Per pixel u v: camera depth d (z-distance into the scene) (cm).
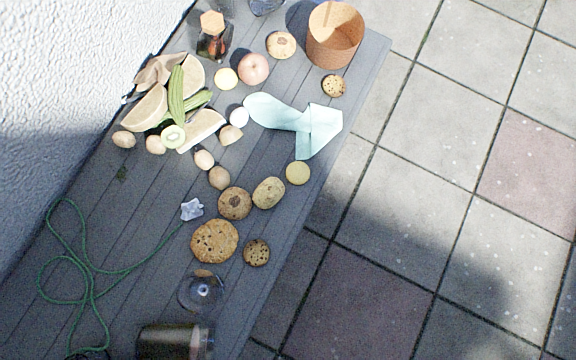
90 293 82.2
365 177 152.9
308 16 103.6
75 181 88.1
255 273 85.7
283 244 87.8
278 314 137.3
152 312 82.0
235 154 92.3
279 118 95.1
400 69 166.5
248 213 88.5
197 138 89.7
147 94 89.8
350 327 138.1
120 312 81.7
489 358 139.1
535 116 165.8
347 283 141.9
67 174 89.7
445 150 158.5
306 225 146.1
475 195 155.0
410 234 148.4
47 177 83.1
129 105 93.6
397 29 171.6
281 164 92.5
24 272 81.9
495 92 167.3
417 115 161.5
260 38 100.7
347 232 146.7
